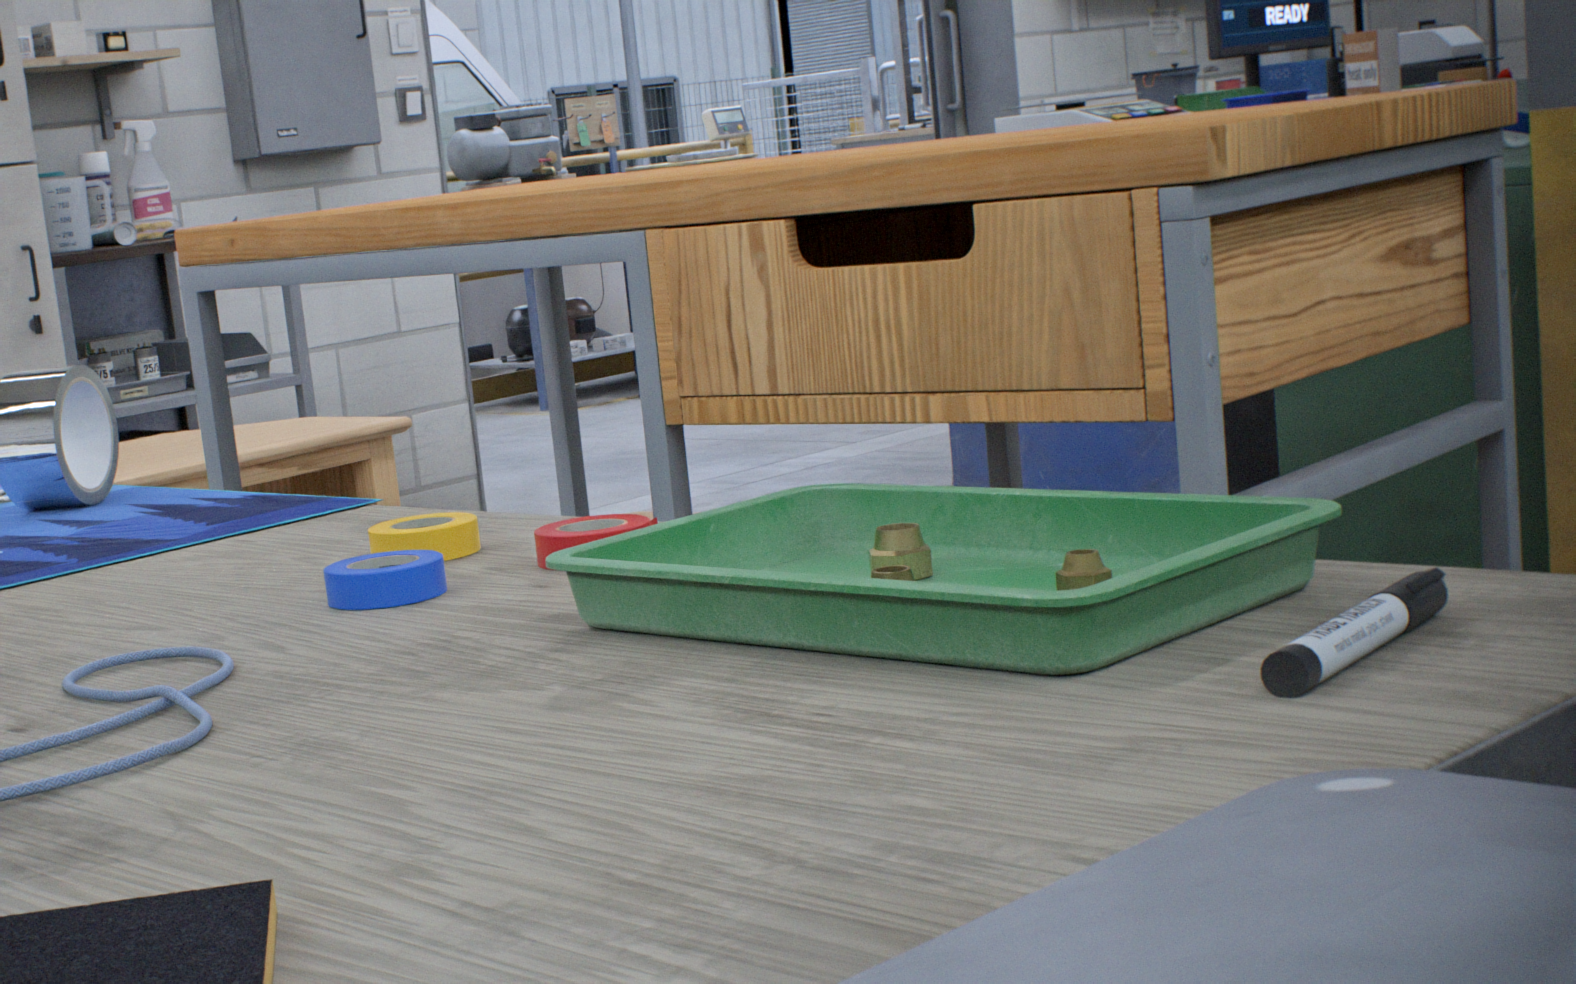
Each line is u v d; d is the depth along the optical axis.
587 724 0.902
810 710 0.883
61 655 1.167
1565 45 2.051
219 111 5.619
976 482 4.825
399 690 0.999
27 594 1.366
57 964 0.653
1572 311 2.089
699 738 0.861
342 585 1.195
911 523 1.092
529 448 8.267
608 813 0.779
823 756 0.817
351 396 5.913
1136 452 4.517
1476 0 8.223
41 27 5.154
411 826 0.791
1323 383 2.335
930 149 1.764
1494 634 0.875
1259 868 0.406
